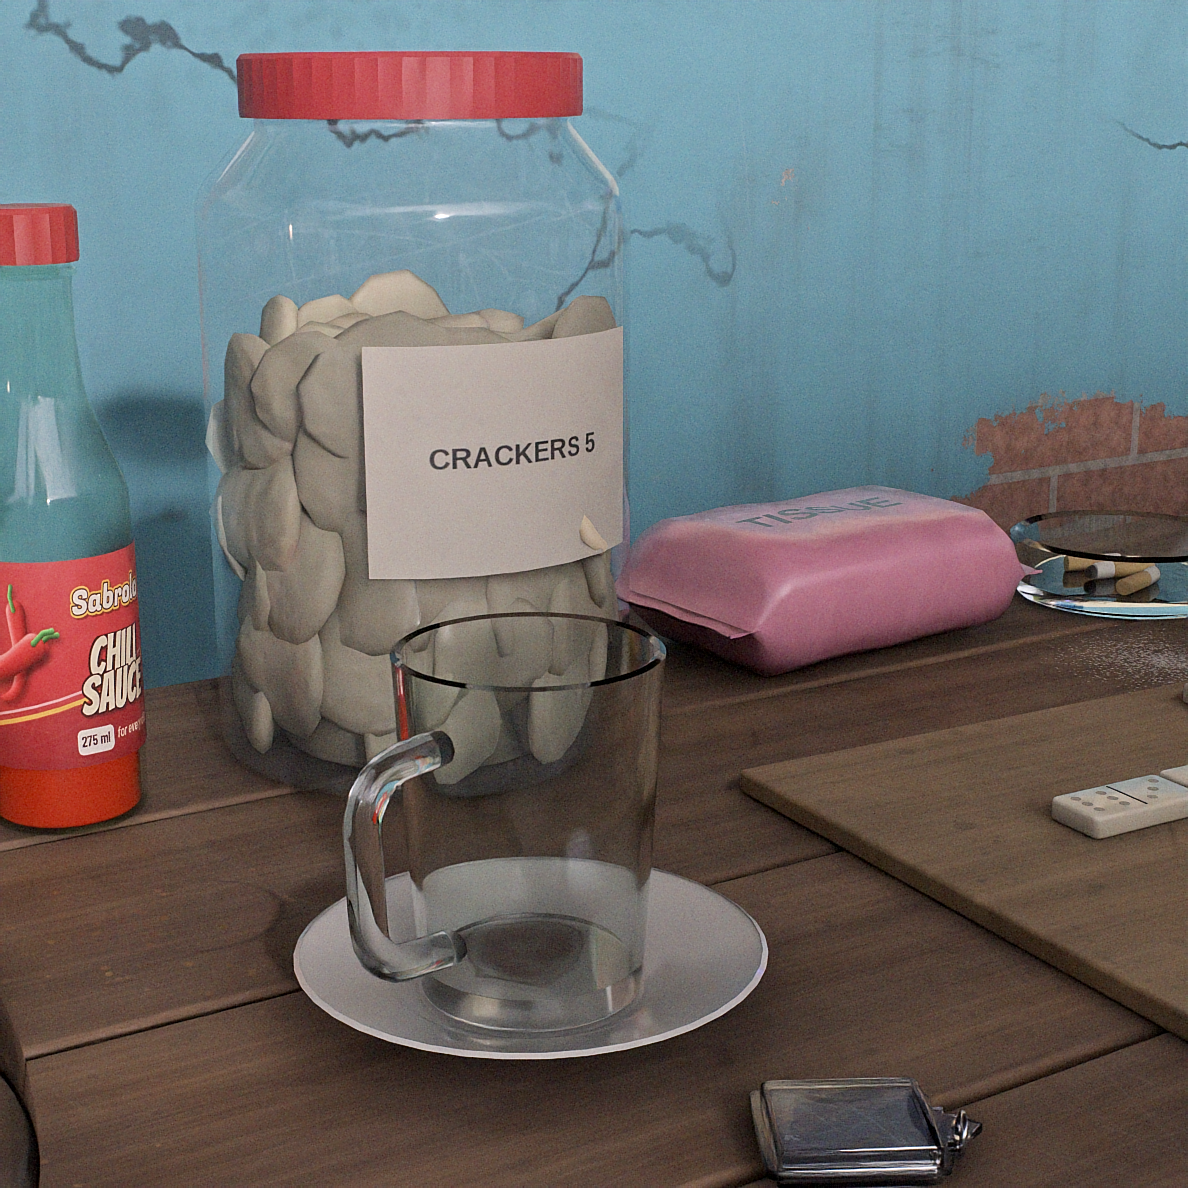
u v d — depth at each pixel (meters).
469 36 1.557
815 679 0.847
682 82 1.672
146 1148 0.476
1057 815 0.657
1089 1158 0.470
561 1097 0.500
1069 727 0.754
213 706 0.812
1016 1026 0.537
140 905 0.617
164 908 0.615
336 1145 0.478
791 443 1.820
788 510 0.894
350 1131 0.484
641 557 0.885
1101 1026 0.537
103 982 0.564
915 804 0.675
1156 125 1.980
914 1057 0.520
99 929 0.600
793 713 0.802
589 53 1.618
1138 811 0.648
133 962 0.577
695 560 0.857
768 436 1.804
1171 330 2.056
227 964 0.576
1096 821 0.641
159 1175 0.464
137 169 1.440
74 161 1.414
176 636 1.538
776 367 1.792
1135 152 1.972
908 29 1.787
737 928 0.562
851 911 0.612
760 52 1.707
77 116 1.408
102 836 0.673
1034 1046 0.526
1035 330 1.953
